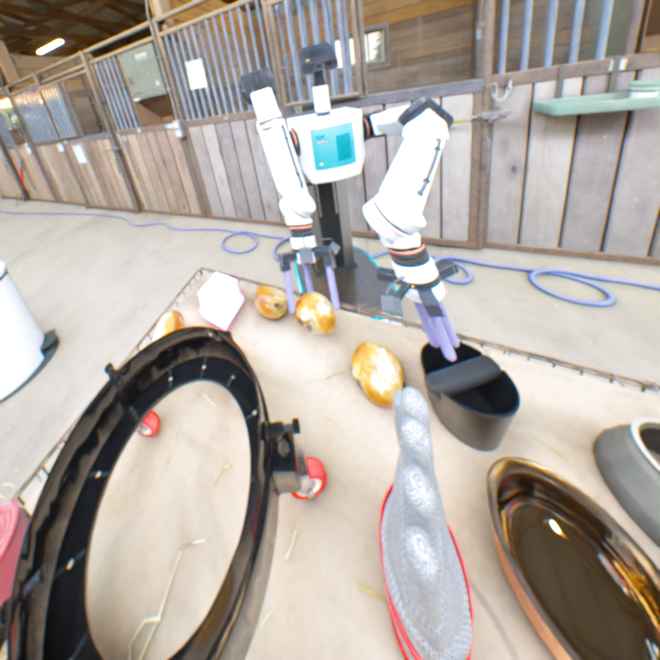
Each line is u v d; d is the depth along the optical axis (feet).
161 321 2.077
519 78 4.152
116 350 4.587
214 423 1.502
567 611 0.832
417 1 13.041
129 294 5.925
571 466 1.114
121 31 22.406
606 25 3.599
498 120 4.460
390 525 0.819
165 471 1.346
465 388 1.236
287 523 1.114
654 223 4.018
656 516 0.910
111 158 9.937
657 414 1.209
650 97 3.277
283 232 7.139
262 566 0.839
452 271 1.359
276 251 6.398
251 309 2.221
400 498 0.769
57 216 11.968
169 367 1.592
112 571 1.082
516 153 4.498
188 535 1.134
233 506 1.188
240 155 7.276
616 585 0.852
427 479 0.633
